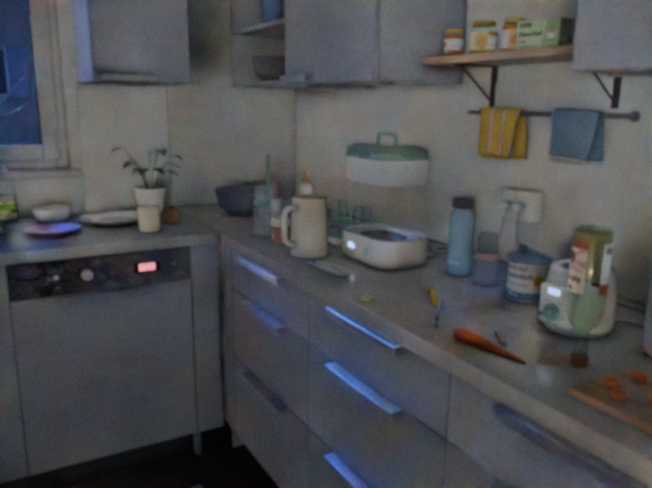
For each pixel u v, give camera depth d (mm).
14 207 2378
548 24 1512
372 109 2432
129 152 2655
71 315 2075
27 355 2030
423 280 1680
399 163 1698
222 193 2526
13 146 2471
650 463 839
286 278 1803
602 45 1151
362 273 1741
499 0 1814
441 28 1894
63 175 2519
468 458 1199
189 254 2241
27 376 2044
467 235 1696
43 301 2021
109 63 2223
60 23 2428
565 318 1252
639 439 891
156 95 2663
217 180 2880
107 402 2199
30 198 2496
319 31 2051
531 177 1770
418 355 1307
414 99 2197
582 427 932
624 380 1050
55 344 2068
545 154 1718
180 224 2401
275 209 2385
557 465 1005
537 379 1081
